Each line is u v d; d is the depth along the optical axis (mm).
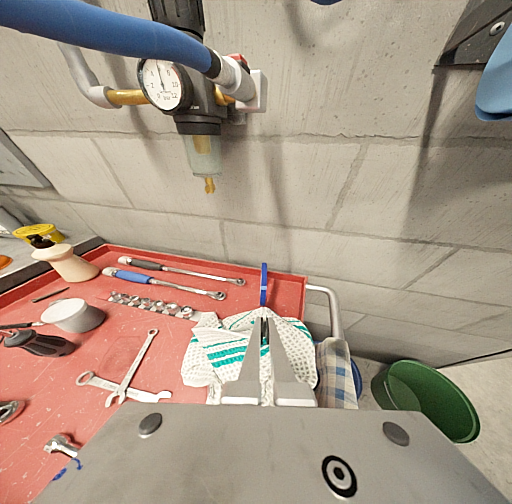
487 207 271
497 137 214
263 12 184
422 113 212
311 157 275
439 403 721
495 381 872
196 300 407
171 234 511
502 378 884
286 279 465
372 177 276
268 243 445
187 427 51
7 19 58
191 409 57
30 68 272
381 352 827
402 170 260
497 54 140
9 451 208
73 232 600
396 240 355
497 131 209
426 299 466
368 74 199
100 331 338
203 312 375
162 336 332
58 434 213
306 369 245
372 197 300
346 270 453
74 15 63
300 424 53
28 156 411
